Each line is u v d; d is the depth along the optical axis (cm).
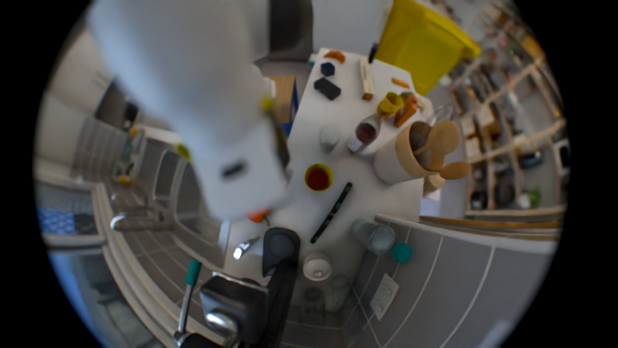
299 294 39.4
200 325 13.7
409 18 48.4
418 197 43.9
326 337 21.2
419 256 17.1
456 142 12.2
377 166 44.4
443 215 111.4
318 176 49.4
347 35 110.2
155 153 62.4
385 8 224.9
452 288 6.5
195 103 5.2
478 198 85.2
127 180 54.4
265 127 9.6
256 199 8.8
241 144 9.2
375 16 73.2
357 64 61.8
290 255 41.3
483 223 13.1
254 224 47.4
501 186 48.8
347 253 42.3
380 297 20.3
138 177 60.6
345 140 51.9
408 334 6.8
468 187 107.7
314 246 44.1
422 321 6.9
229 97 6.5
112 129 44.3
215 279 12.7
